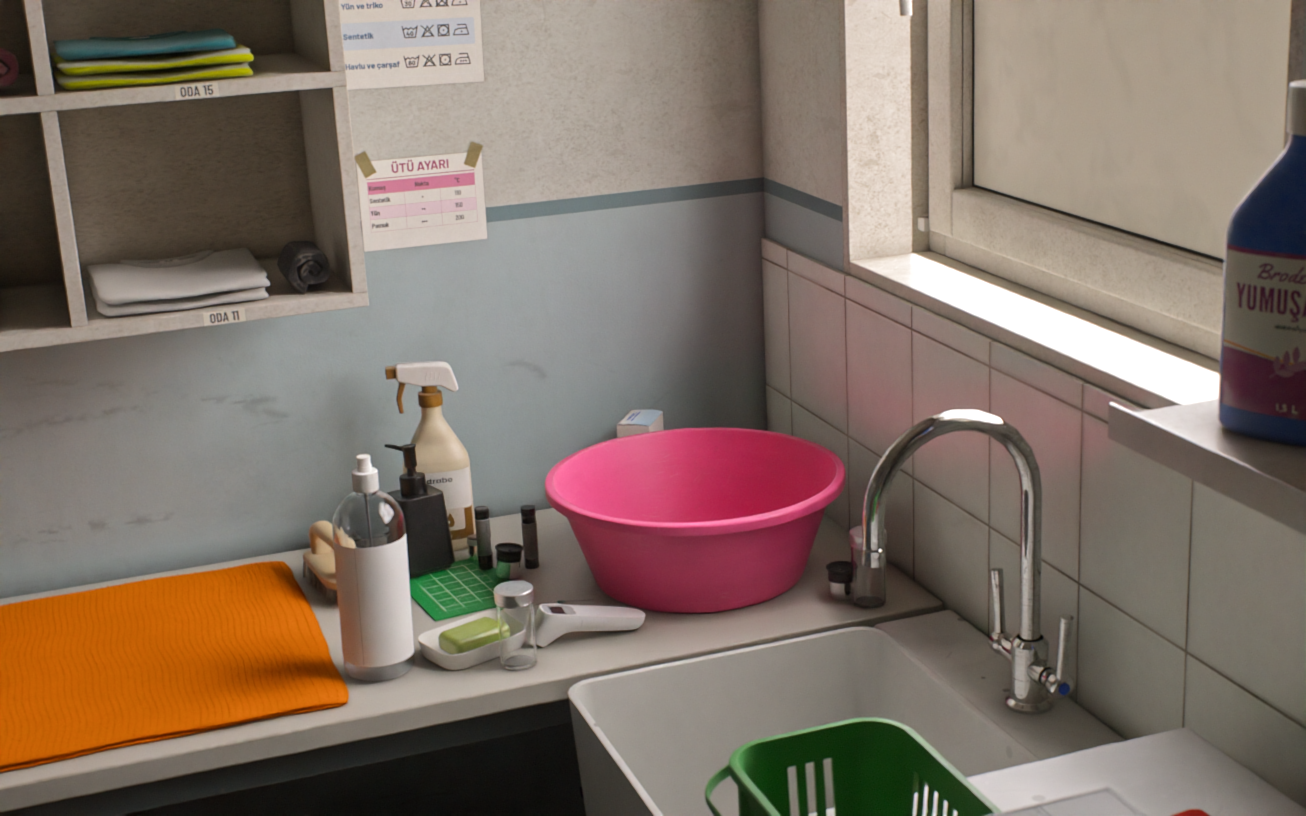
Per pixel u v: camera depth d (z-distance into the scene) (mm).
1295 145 1364
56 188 2108
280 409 2571
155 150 2411
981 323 2155
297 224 2501
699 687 2205
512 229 2619
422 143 2542
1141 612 1899
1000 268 2336
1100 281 2082
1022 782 1633
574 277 2671
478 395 2667
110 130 2385
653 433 2591
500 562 2463
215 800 2691
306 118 2424
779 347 2748
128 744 2045
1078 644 2031
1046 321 2123
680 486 2594
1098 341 2029
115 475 2516
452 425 2666
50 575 2521
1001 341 2115
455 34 2517
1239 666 1748
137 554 2555
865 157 2451
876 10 2400
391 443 2641
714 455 2594
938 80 2380
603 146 2634
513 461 2713
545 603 2381
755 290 2777
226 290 2222
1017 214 2237
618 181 2656
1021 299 2230
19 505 2481
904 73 2438
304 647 2263
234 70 2147
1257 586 1703
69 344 2449
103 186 2400
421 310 2604
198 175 2438
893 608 2318
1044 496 2056
